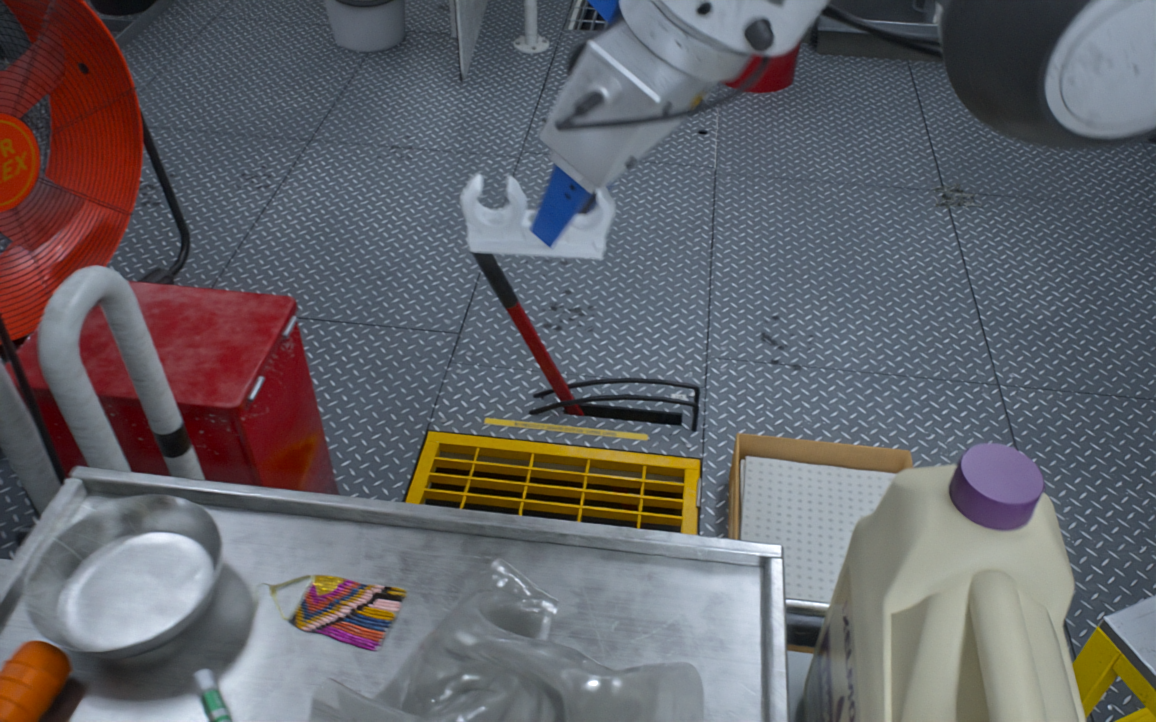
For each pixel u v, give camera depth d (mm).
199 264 2095
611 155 415
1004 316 2009
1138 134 316
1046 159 2486
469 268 2101
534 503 1624
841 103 2695
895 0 2992
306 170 2387
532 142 2508
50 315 878
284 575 660
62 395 901
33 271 1879
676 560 675
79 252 1894
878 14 2910
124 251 2125
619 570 668
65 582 634
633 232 2213
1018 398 1826
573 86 407
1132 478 1682
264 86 2712
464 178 2372
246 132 2520
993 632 461
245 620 634
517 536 684
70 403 908
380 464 1678
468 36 2747
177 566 649
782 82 2732
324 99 2661
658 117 377
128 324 984
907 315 2006
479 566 669
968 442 1740
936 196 2347
